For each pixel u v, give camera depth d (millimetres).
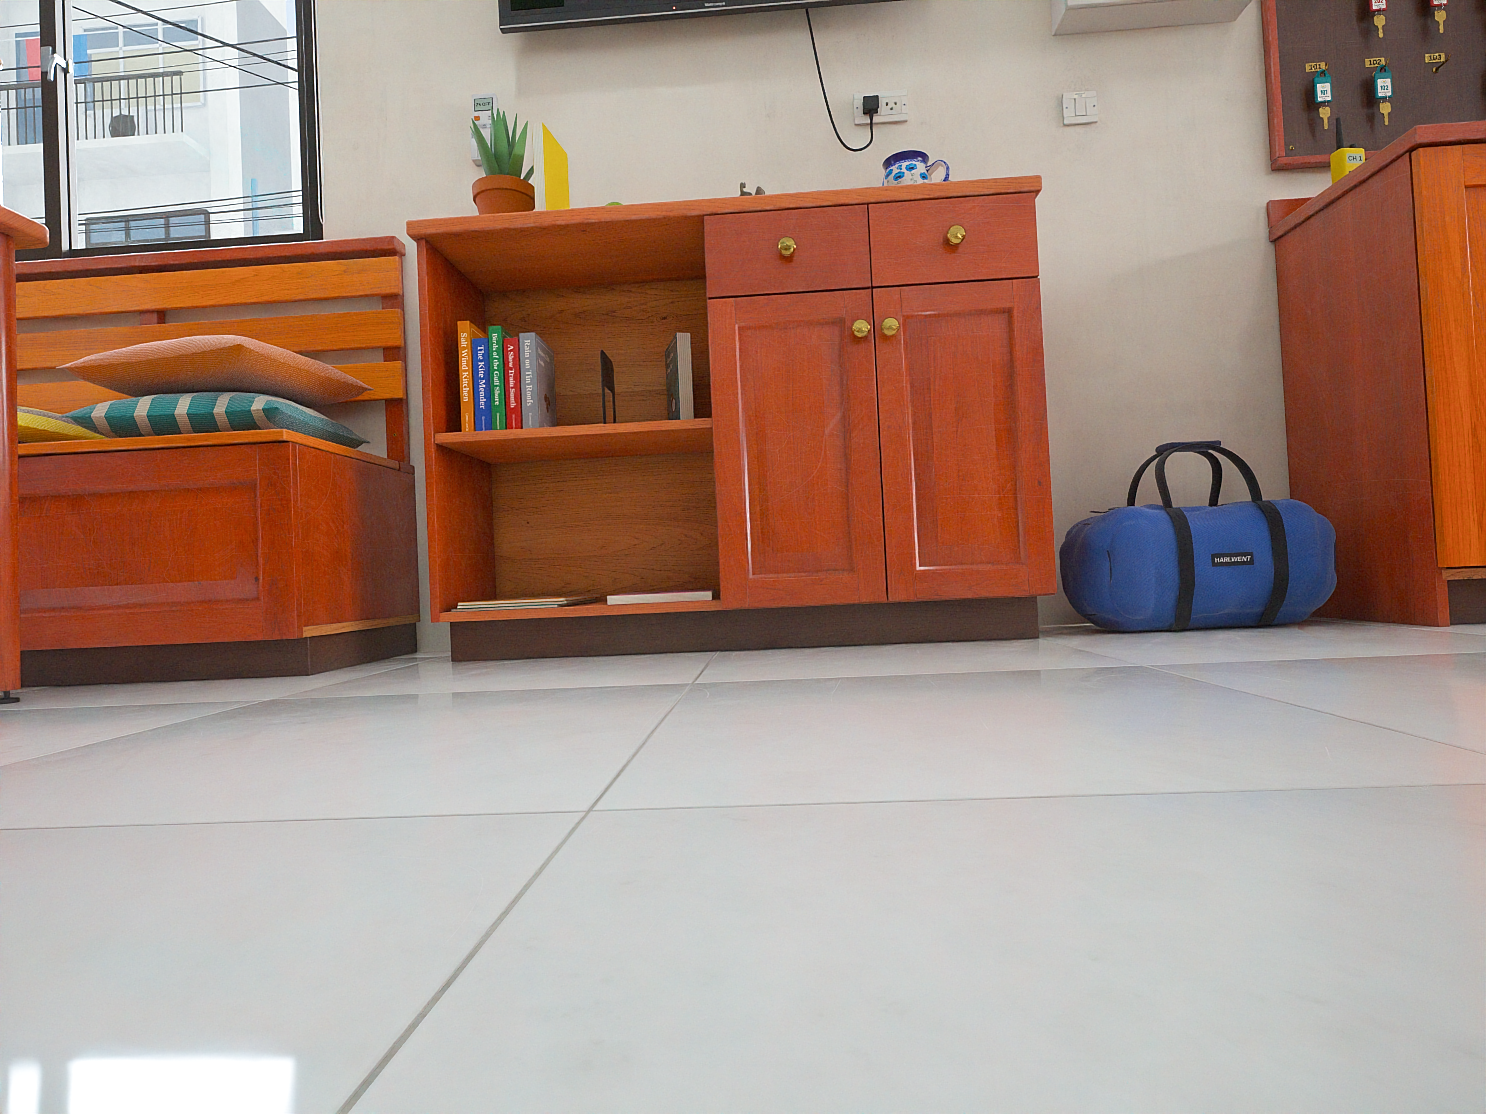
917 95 1843
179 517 1419
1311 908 327
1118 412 1805
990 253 1488
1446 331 1375
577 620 1578
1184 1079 224
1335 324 1605
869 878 380
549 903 368
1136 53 1818
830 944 315
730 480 1506
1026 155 1827
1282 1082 221
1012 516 1483
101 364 1474
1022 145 1828
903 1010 265
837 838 439
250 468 1412
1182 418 1797
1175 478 1795
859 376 1497
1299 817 438
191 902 389
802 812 489
